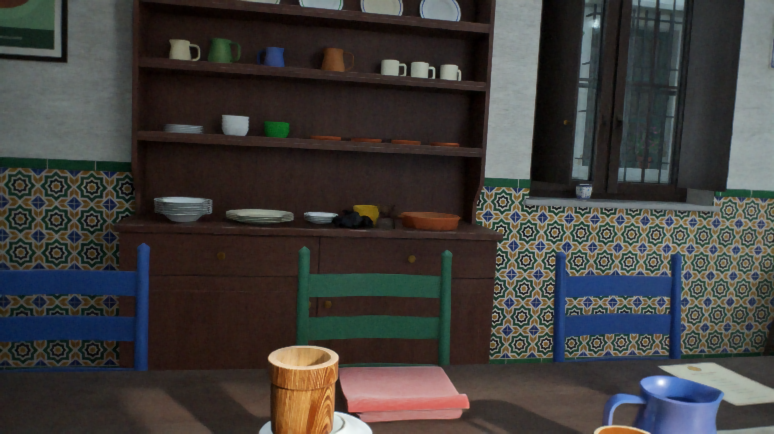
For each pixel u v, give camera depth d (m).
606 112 3.390
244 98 2.781
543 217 3.166
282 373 0.737
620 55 3.369
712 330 3.454
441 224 2.615
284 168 2.852
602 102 3.379
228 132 2.651
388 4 2.846
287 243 2.468
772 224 3.455
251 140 2.611
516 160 3.112
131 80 2.708
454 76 2.829
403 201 2.984
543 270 3.200
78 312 2.764
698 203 3.481
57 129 2.670
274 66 2.596
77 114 2.679
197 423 0.939
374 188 2.948
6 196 2.650
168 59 2.508
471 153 2.812
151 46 2.677
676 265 1.705
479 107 2.867
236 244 2.428
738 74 3.313
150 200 2.750
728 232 3.401
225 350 2.463
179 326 2.416
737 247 3.425
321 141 2.671
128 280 1.421
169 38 2.688
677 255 1.707
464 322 2.655
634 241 3.288
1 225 2.659
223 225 2.428
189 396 1.038
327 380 0.749
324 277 1.510
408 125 2.946
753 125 3.368
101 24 2.657
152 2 2.472
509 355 3.217
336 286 1.522
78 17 2.636
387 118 2.922
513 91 3.067
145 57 2.490
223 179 2.803
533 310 3.215
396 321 1.552
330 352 0.795
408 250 2.572
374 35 2.865
